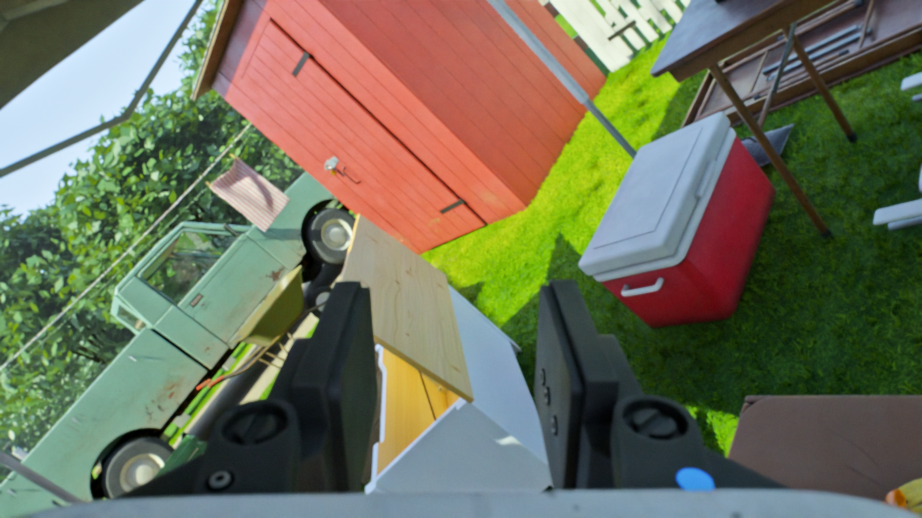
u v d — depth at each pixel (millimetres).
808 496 55
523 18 4197
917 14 2113
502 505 54
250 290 6785
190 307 6423
